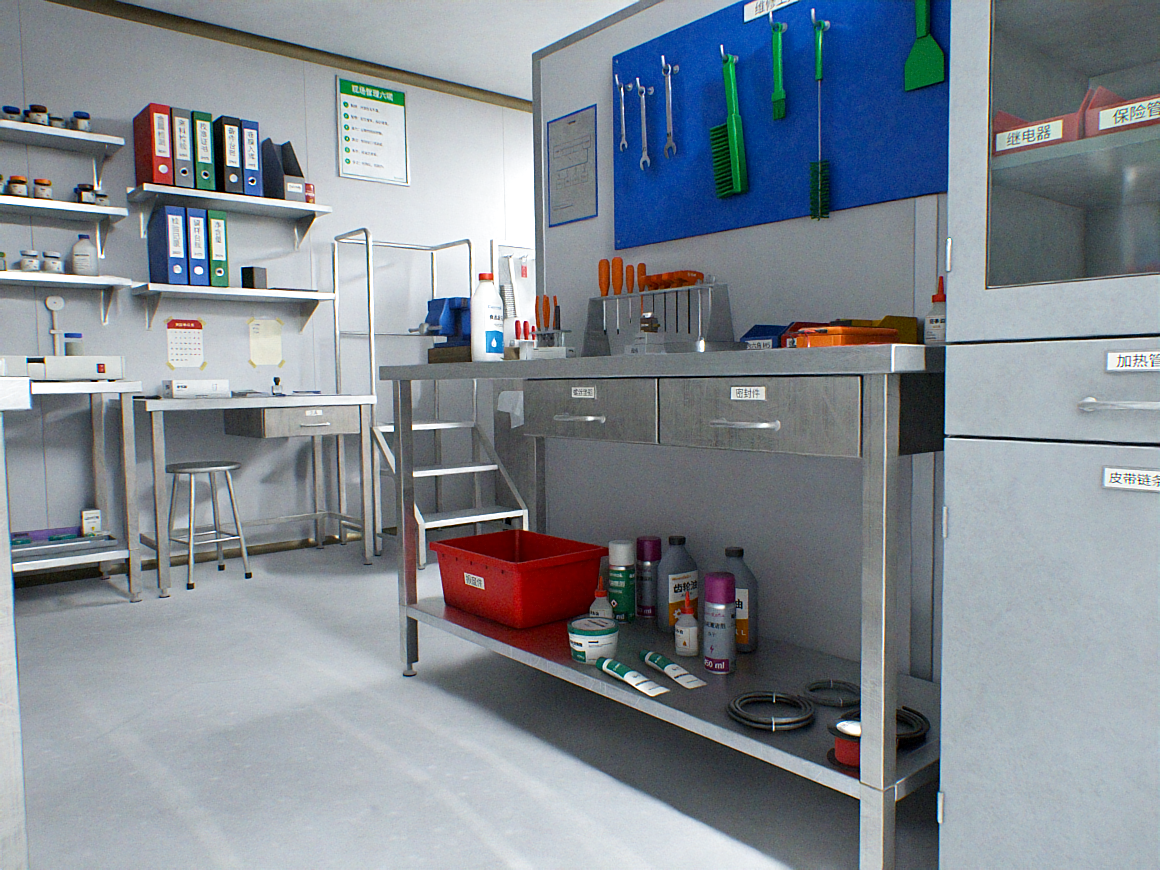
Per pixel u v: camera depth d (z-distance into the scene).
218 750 1.931
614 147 2.387
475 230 4.863
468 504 4.910
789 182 1.957
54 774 1.824
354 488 4.462
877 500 1.260
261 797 1.709
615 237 2.403
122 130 3.712
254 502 4.137
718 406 1.486
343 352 4.392
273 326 4.159
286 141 4.163
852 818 1.597
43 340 3.559
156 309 3.699
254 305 4.098
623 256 2.402
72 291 3.618
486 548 2.488
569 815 1.621
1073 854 1.132
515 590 2.109
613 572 2.160
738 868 1.439
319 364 4.314
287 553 4.144
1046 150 1.134
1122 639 1.074
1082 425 1.096
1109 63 1.408
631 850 1.499
